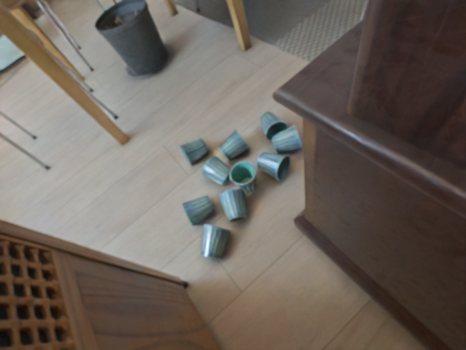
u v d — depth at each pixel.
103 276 0.432
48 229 1.107
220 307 0.750
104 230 1.017
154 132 1.231
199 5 1.780
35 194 1.252
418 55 0.177
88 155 1.288
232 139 0.959
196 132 1.149
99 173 1.196
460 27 0.148
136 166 1.148
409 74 0.192
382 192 0.323
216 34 1.529
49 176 1.292
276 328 0.683
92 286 0.387
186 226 0.921
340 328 0.644
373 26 0.185
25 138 1.547
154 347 0.408
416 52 0.177
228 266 0.805
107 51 1.836
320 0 1.394
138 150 1.199
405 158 0.232
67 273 0.357
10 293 0.268
